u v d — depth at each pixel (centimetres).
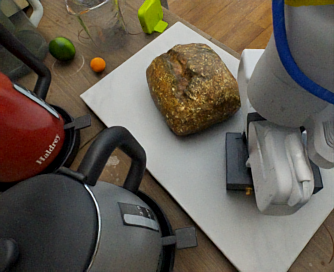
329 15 17.3
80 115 53.6
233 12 192.6
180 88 41.7
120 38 63.6
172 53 45.3
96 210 23.4
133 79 53.3
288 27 19.0
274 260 35.2
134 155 35.4
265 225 37.3
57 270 20.8
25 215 23.1
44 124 42.4
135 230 28.7
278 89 22.4
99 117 49.8
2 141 36.7
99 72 58.9
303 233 36.4
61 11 71.3
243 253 36.0
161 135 46.2
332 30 17.1
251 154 31.5
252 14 189.2
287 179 24.1
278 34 18.7
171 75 41.9
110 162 47.7
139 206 32.7
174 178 42.1
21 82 60.0
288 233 36.5
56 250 21.4
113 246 24.6
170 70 42.2
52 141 44.3
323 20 17.3
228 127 45.5
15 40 42.1
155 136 46.3
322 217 37.1
